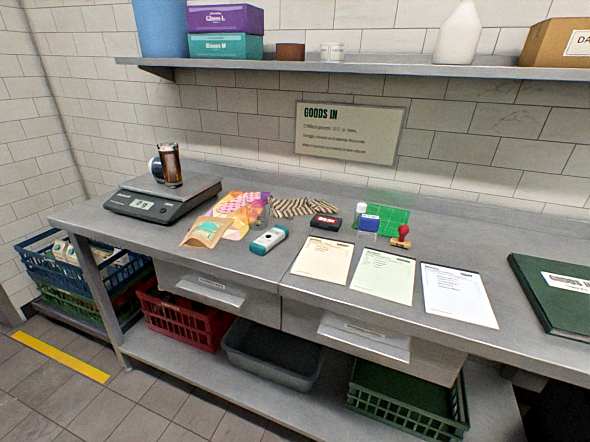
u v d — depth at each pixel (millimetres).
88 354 1564
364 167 1171
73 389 1397
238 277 791
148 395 1380
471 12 694
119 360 1443
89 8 1313
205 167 1447
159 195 1042
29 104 1554
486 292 735
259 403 1165
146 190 1059
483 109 942
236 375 1267
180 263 859
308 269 790
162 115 1427
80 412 1307
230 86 1229
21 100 1519
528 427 1160
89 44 1400
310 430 1084
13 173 1550
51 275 1491
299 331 832
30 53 1514
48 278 1522
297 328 829
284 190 1293
